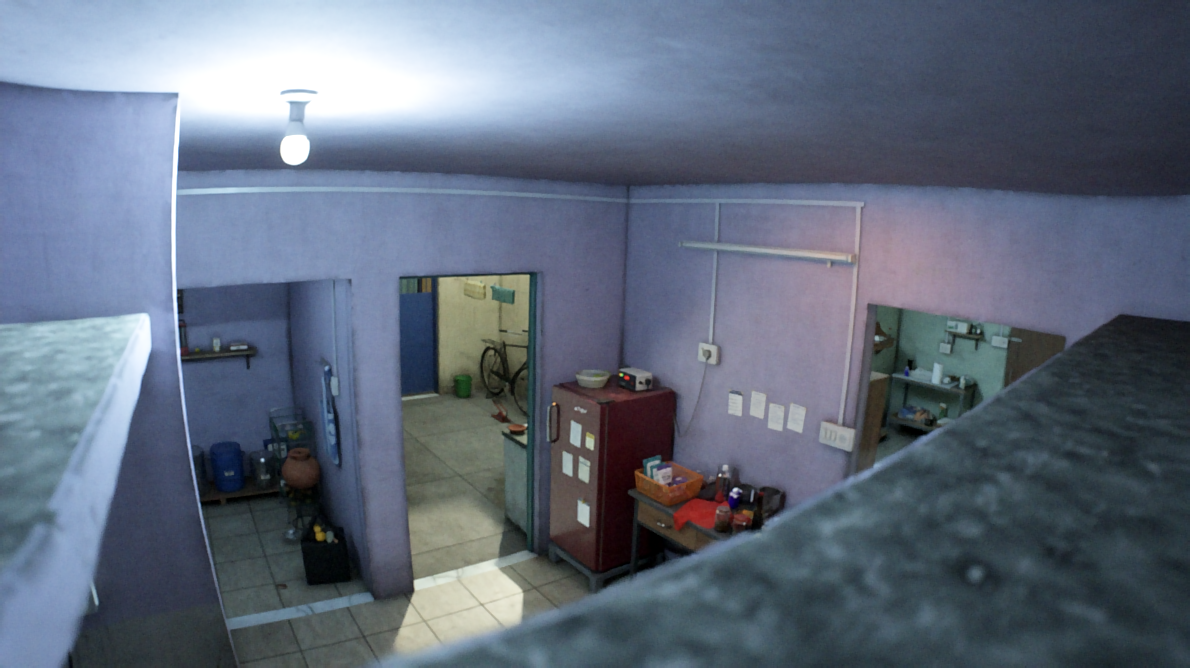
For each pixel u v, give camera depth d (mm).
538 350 4092
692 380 3934
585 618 264
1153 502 345
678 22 786
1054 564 276
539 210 3900
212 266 2779
